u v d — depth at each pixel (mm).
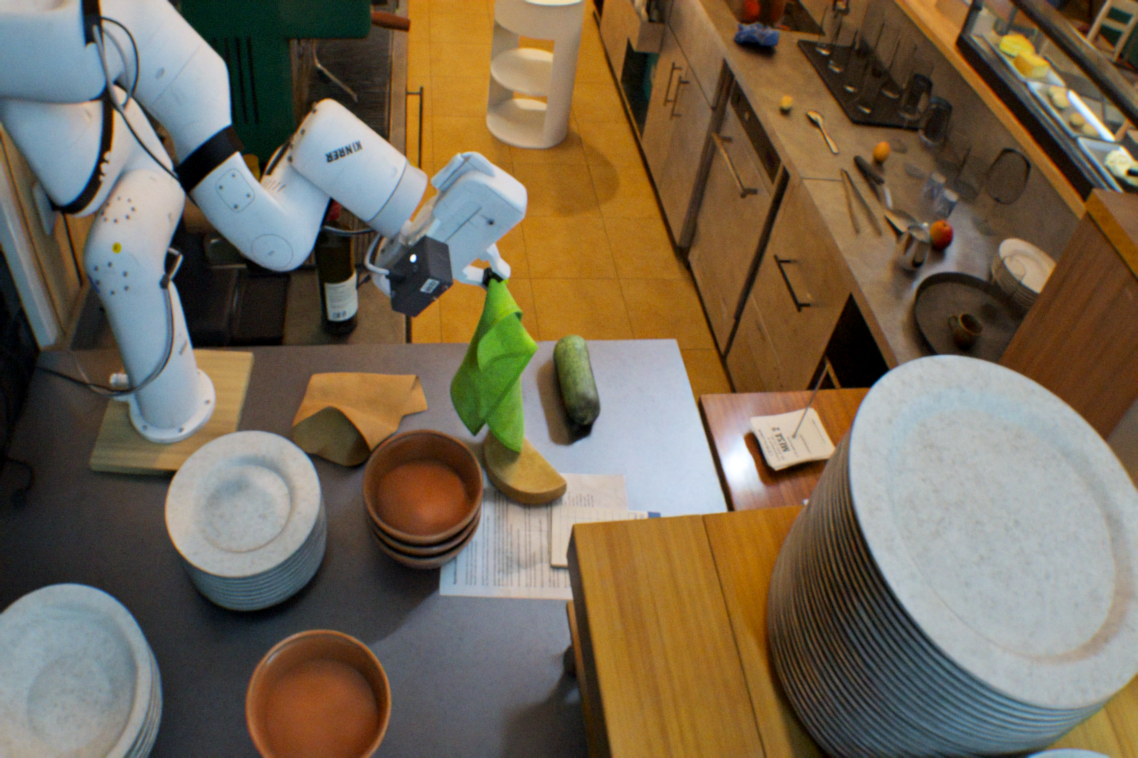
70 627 777
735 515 803
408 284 787
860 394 1274
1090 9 6569
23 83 595
